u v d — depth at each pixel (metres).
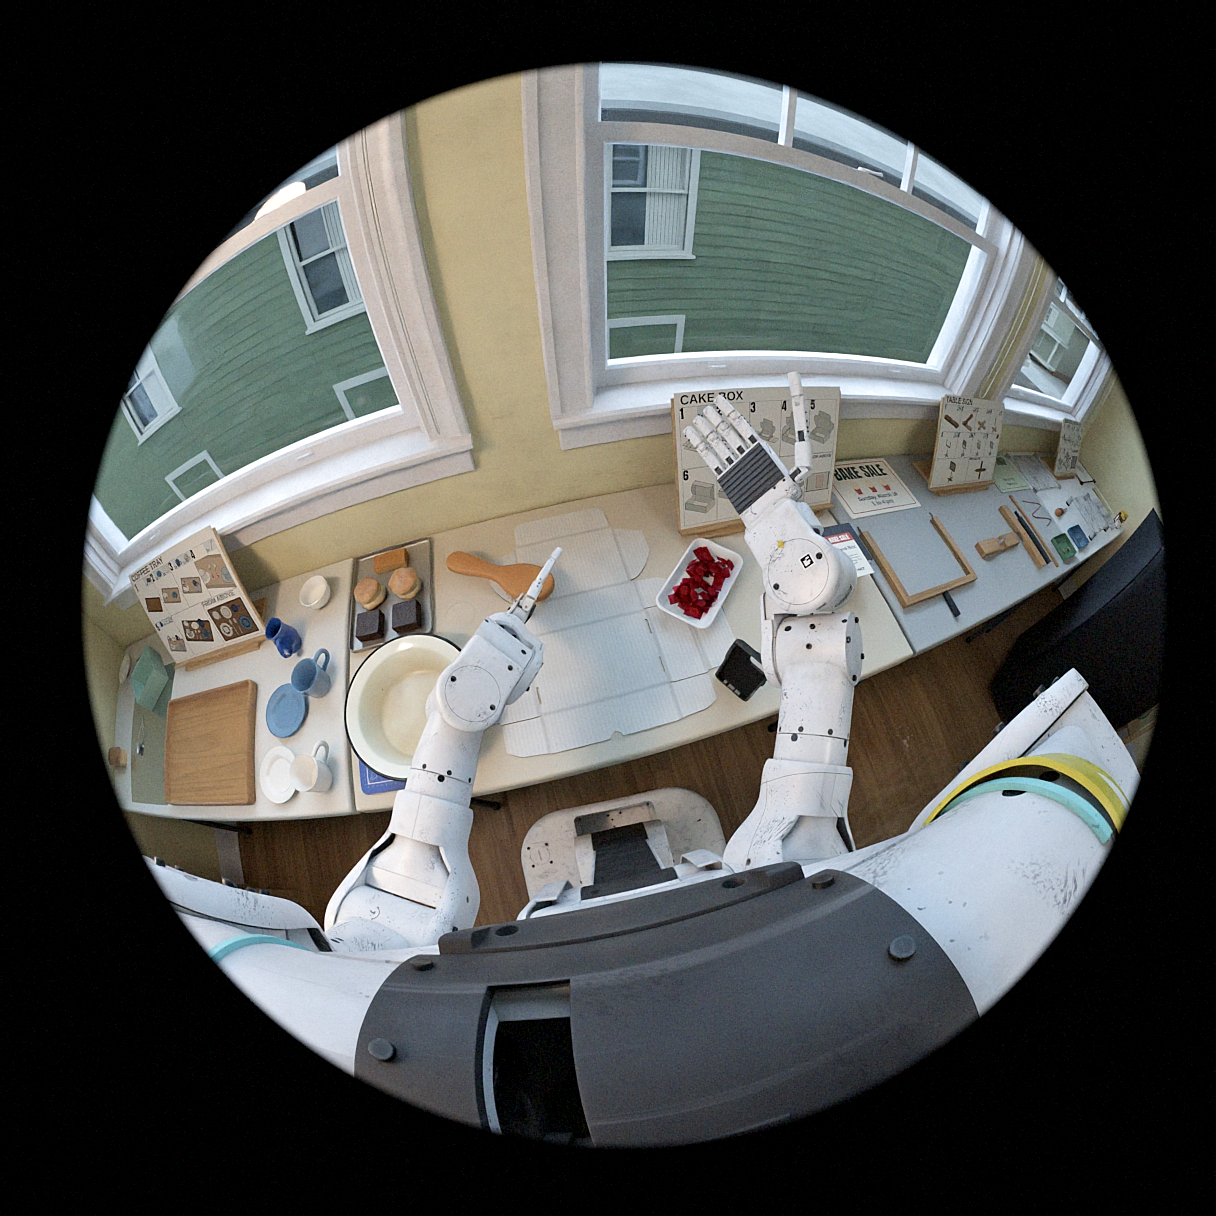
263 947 0.061
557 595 0.846
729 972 0.057
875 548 0.911
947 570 0.909
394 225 0.358
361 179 0.268
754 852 0.322
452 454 0.757
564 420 0.744
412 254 0.406
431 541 0.920
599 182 0.433
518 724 0.712
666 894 0.113
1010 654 1.501
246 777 0.585
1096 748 0.091
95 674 0.527
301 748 0.660
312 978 0.053
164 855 0.607
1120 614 0.711
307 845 1.136
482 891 1.136
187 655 0.704
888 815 1.253
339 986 0.053
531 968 0.067
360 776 0.644
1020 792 0.077
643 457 0.935
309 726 0.685
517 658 0.509
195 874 0.732
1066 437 1.111
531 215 0.414
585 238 0.473
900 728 1.424
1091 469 1.330
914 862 0.074
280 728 0.666
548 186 0.381
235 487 0.654
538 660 0.525
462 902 0.322
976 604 0.857
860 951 0.051
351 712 0.651
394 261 0.409
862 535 0.936
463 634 0.801
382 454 0.704
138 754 0.561
